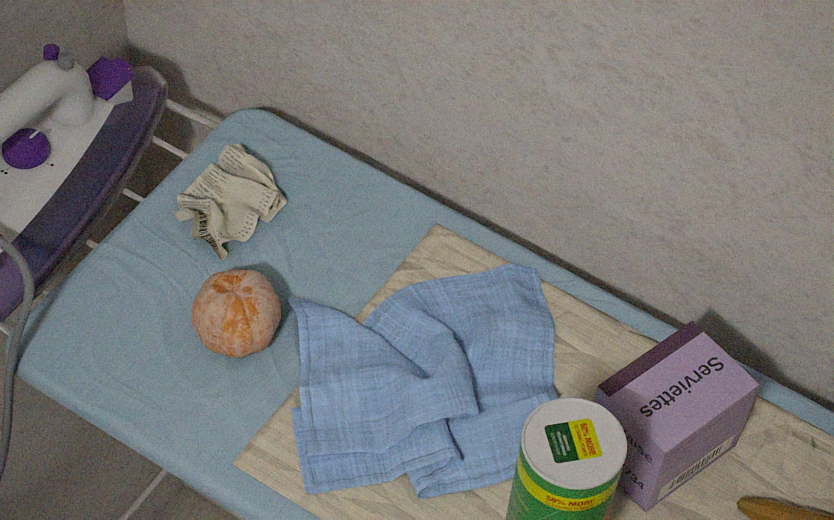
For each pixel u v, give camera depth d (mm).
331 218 1352
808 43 1081
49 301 1287
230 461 1207
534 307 1294
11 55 1395
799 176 1168
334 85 1410
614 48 1187
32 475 1807
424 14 1280
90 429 1879
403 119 1387
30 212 1274
